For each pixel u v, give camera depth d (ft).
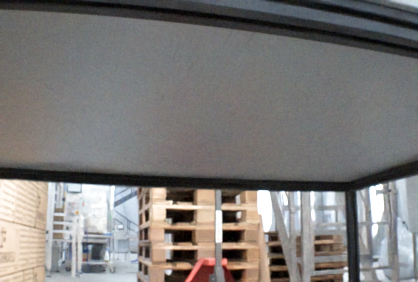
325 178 5.486
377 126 3.088
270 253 16.619
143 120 2.939
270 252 17.522
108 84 2.281
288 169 4.802
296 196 48.092
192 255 11.198
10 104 2.571
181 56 1.954
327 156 4.129
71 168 4.759
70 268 24.706
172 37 1.772
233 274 11.336
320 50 1.880
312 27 1.413
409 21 1.497
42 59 1.946
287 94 2.442
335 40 1.501
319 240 15.739
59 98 2.484
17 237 6.332
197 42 1.819
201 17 1.367
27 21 1.593
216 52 1.915
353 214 5.752
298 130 3.197
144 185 5.137
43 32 1.689
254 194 10.237
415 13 1.515
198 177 5.310
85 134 3.298
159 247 9.350
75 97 2.472
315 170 4.888
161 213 9.559
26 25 1.623
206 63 2.032
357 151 3.922
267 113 2.792
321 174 5.170
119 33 1.727
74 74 2.136
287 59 1.981
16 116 2.821
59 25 1.640
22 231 6.749
